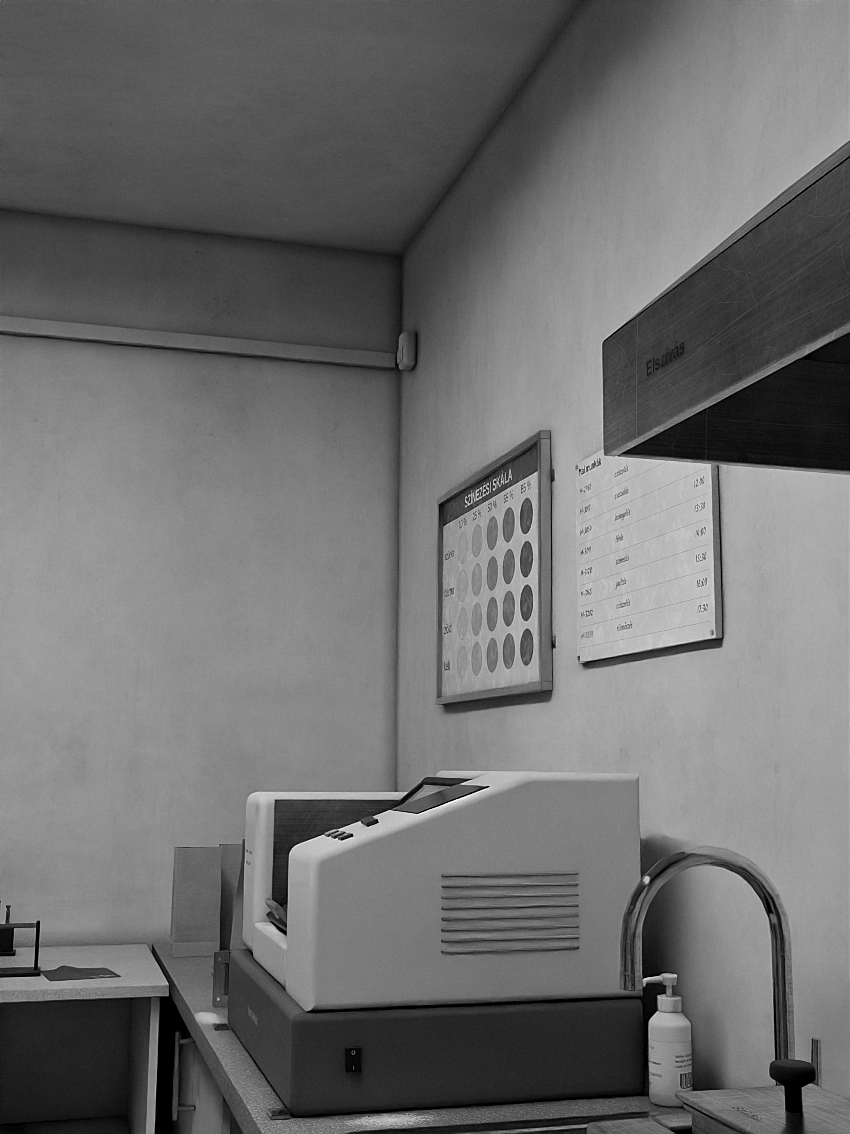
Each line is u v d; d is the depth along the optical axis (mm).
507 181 2858
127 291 3506
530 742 2546
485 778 1934
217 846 3357
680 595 1939
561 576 2434
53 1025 3171
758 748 1730
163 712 3369
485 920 1778
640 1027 1817
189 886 3088
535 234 2667
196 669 3408
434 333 3364
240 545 3489
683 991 1895
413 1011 1736
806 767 1619
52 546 3354
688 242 2002
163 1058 3245
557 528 2466
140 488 3438
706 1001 1829
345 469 3600
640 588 2072
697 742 1893
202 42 2639
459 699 2924
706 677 1877
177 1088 2582
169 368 3507
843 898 1530
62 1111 3148
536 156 2685
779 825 1671
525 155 2751
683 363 967
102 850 3278
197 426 3504
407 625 3473
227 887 3208
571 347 2445
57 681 3308
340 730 3489
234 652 3442
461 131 3001
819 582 1612
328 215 3468
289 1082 1688
